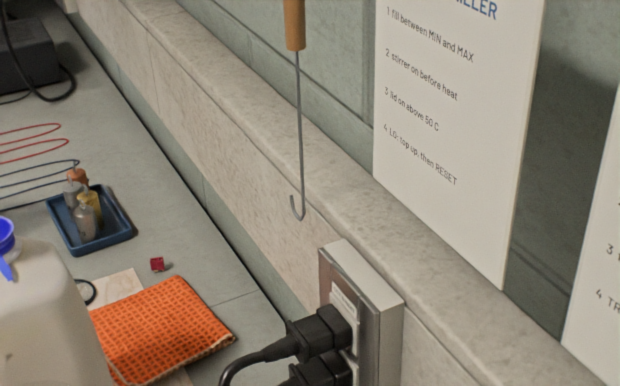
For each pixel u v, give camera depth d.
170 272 0.895
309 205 0.528
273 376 0.754
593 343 0.274
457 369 0.402
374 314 0.429
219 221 0.970
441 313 0.416
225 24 0.726
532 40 0.257
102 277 0.892
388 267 0.450
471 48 0.288
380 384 0.466
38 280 0.554
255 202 0.639
